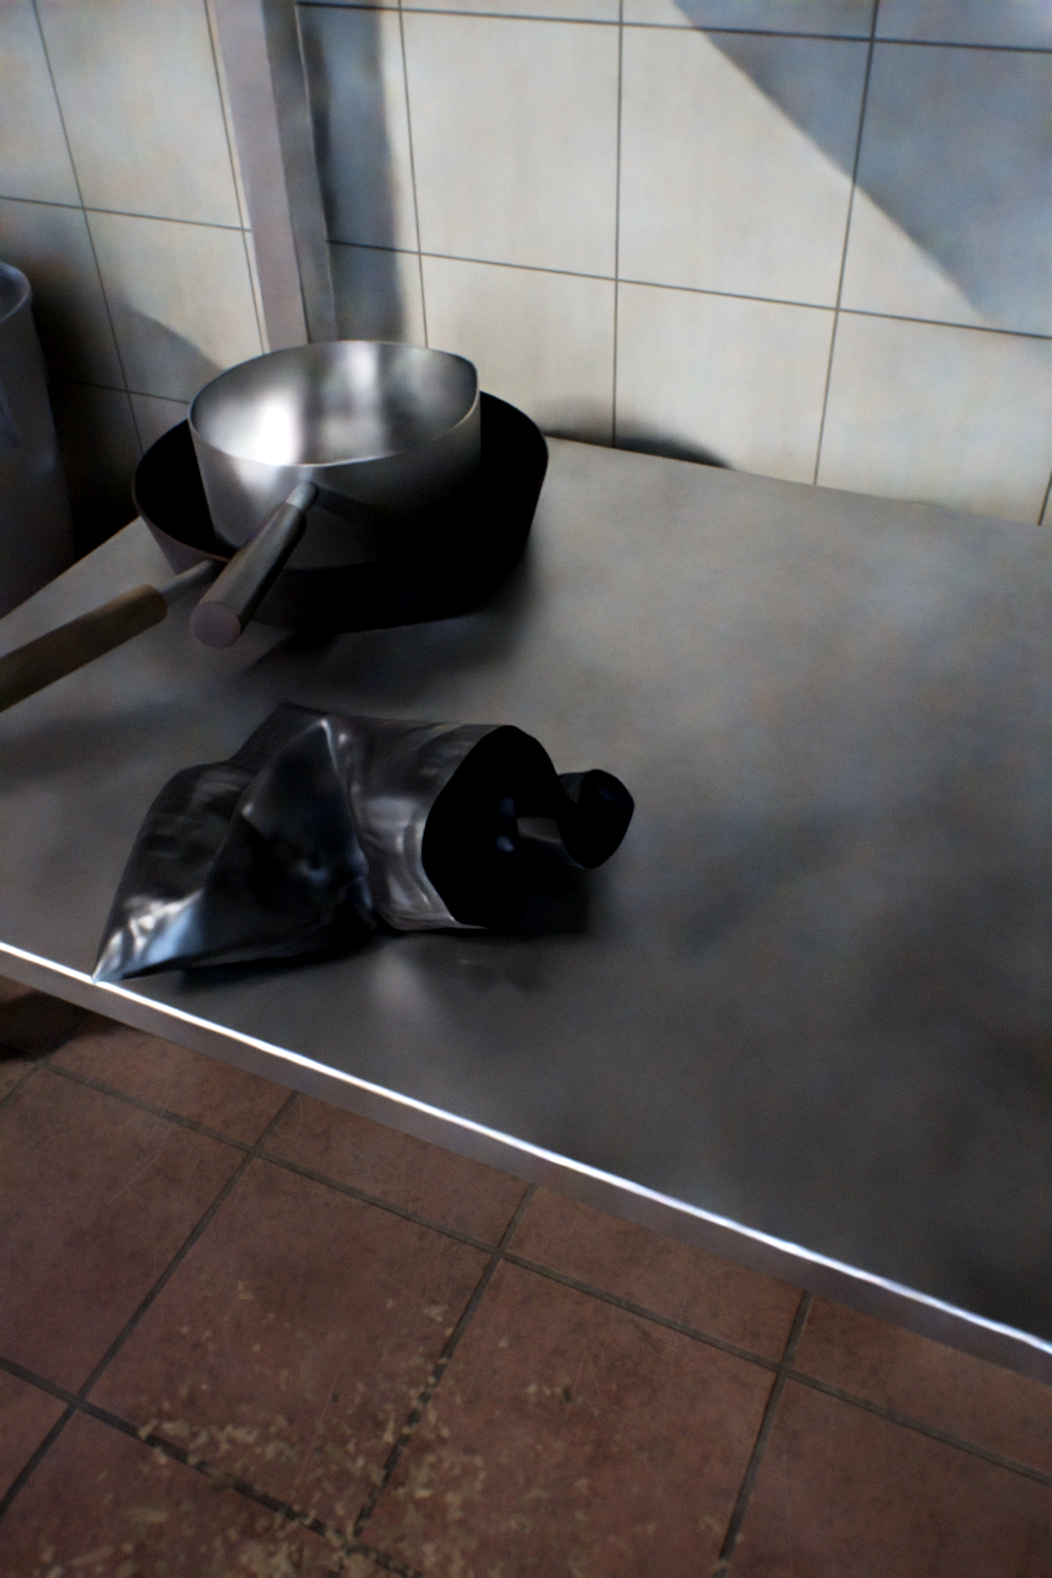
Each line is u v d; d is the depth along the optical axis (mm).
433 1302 656
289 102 853
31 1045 787
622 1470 593
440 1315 649
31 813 651
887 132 757
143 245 1031
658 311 883
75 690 729
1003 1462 591
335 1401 619
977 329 803
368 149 900
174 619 781
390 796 517
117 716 709
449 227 911
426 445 741
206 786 613
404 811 508
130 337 1095
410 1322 649
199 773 624
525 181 867
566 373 942
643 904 592
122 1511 586
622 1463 595
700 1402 615
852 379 856
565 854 571
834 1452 596
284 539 656
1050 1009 540
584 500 876
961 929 575
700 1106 509
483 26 817
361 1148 726
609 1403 616
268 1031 543
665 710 700
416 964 568
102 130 982
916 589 782
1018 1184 479
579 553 825
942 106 737
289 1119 742
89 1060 777
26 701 722
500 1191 703
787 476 918
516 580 803
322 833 565
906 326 820
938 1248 461
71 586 812
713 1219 473
